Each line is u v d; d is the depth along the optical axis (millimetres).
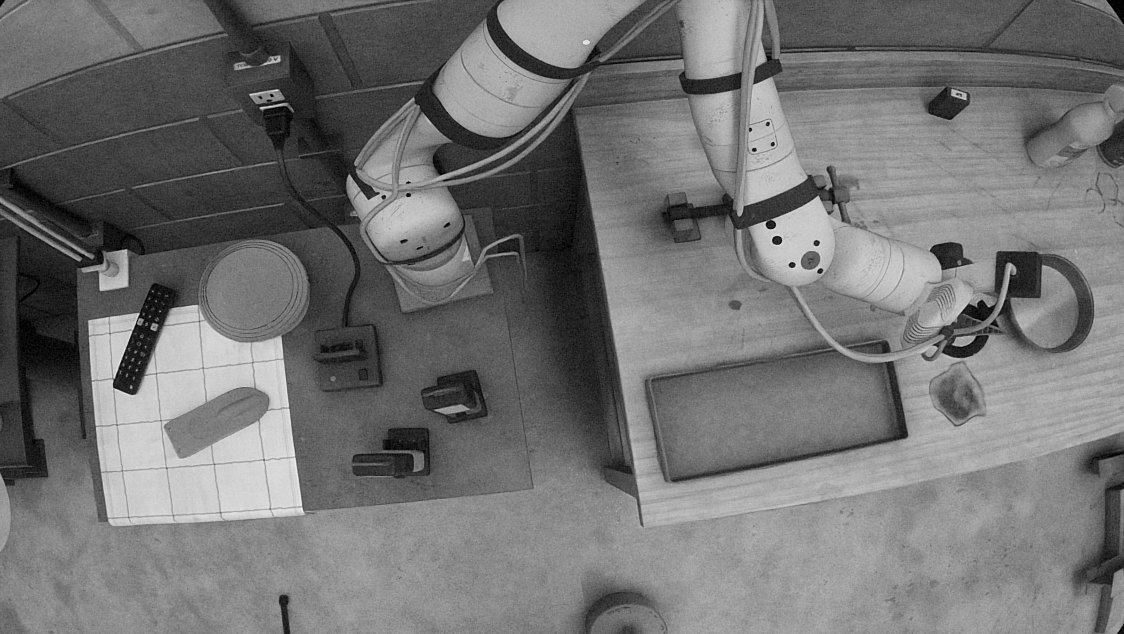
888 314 1049
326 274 1154
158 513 1090
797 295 738
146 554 1850
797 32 956
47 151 976
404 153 807
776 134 635
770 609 1845
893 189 1079
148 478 1102
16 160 967
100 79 819
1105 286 1060
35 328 1939
